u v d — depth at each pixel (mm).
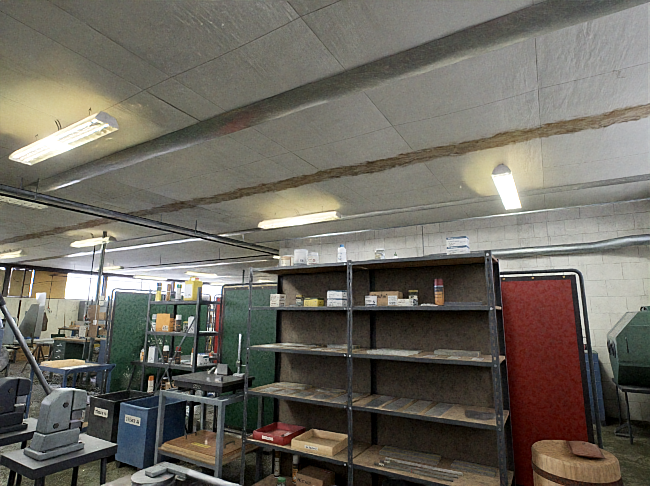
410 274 2904
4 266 13758
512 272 2881
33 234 8561
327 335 3181
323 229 7856
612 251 5755
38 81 2830
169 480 1144
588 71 2690
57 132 3291
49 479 3307
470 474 2300
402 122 3435
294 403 3234
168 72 2746
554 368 2657
